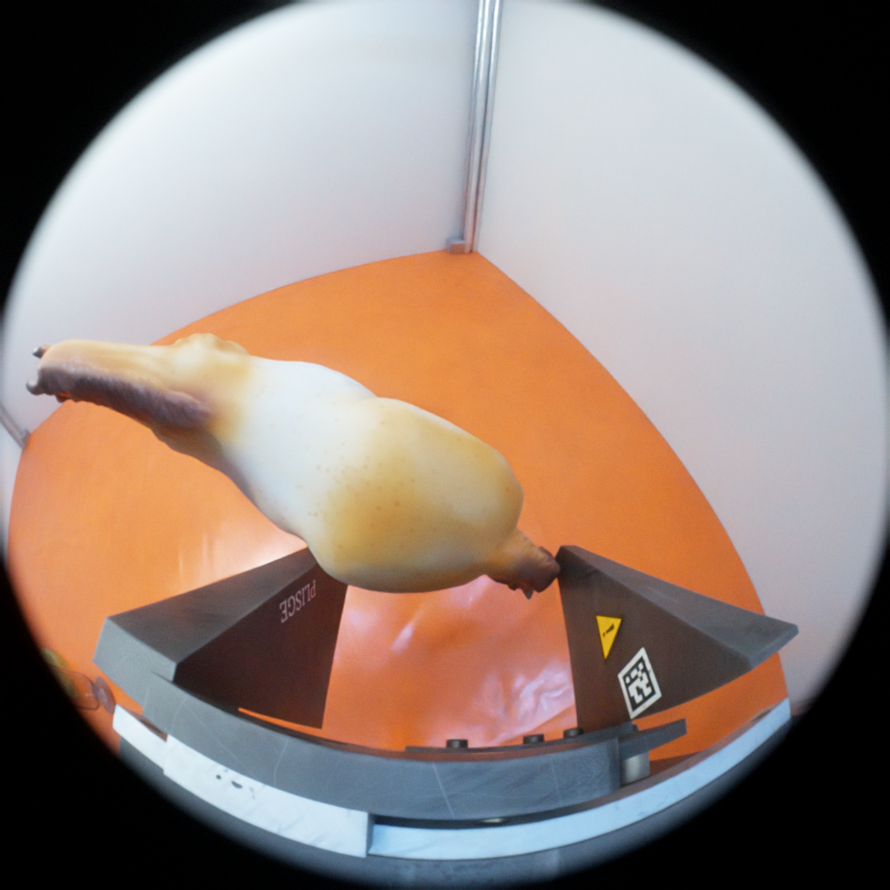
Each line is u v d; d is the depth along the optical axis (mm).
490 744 181
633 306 342
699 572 264
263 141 292
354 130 344
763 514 231
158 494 284
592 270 378
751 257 169
